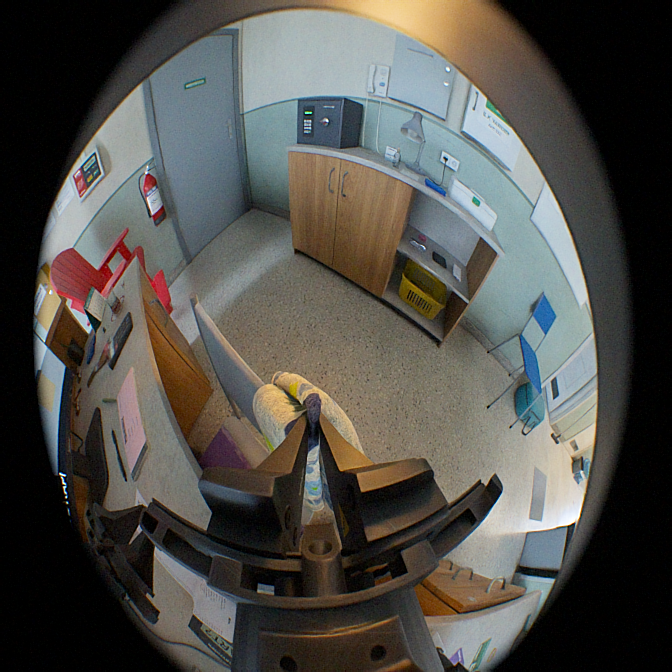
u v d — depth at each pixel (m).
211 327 0.202
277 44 0.469
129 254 0.603
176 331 0.738
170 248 1.146
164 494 0.117
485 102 0.249
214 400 0.885
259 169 1.588
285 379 0.190
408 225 1.169
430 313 1.177
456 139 0.586
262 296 1.294
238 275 1.389
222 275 1.382
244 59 0.566
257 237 1.677
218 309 1.202
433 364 1.149
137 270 0.357
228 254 1.531
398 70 0.440
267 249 1.577
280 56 0.571
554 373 0.637
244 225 1.809
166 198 0.843
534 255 0.548
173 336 0.587
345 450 0.075
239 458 0.399
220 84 0.614
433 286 1.297
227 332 1.117
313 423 0.103
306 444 0.098
